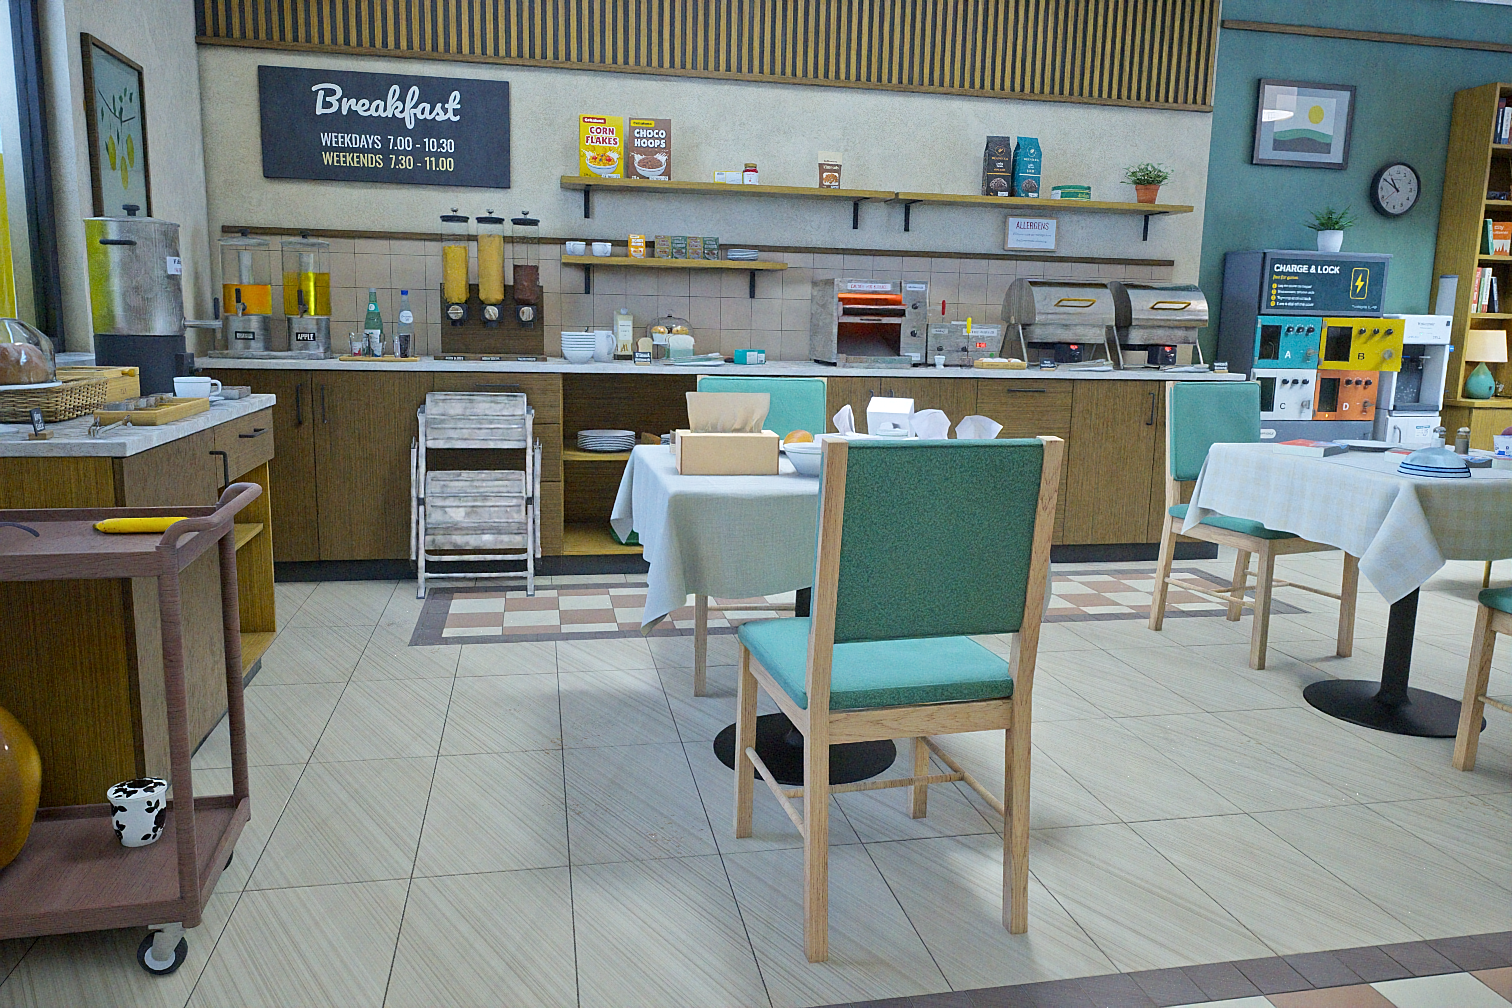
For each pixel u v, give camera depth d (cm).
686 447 249.8
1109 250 560.9
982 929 203.7
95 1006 175.4
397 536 446.7
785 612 419.4
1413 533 267.0
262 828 236.5
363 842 231.3
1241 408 403.0
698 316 522.7
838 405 475.2
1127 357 571.3
